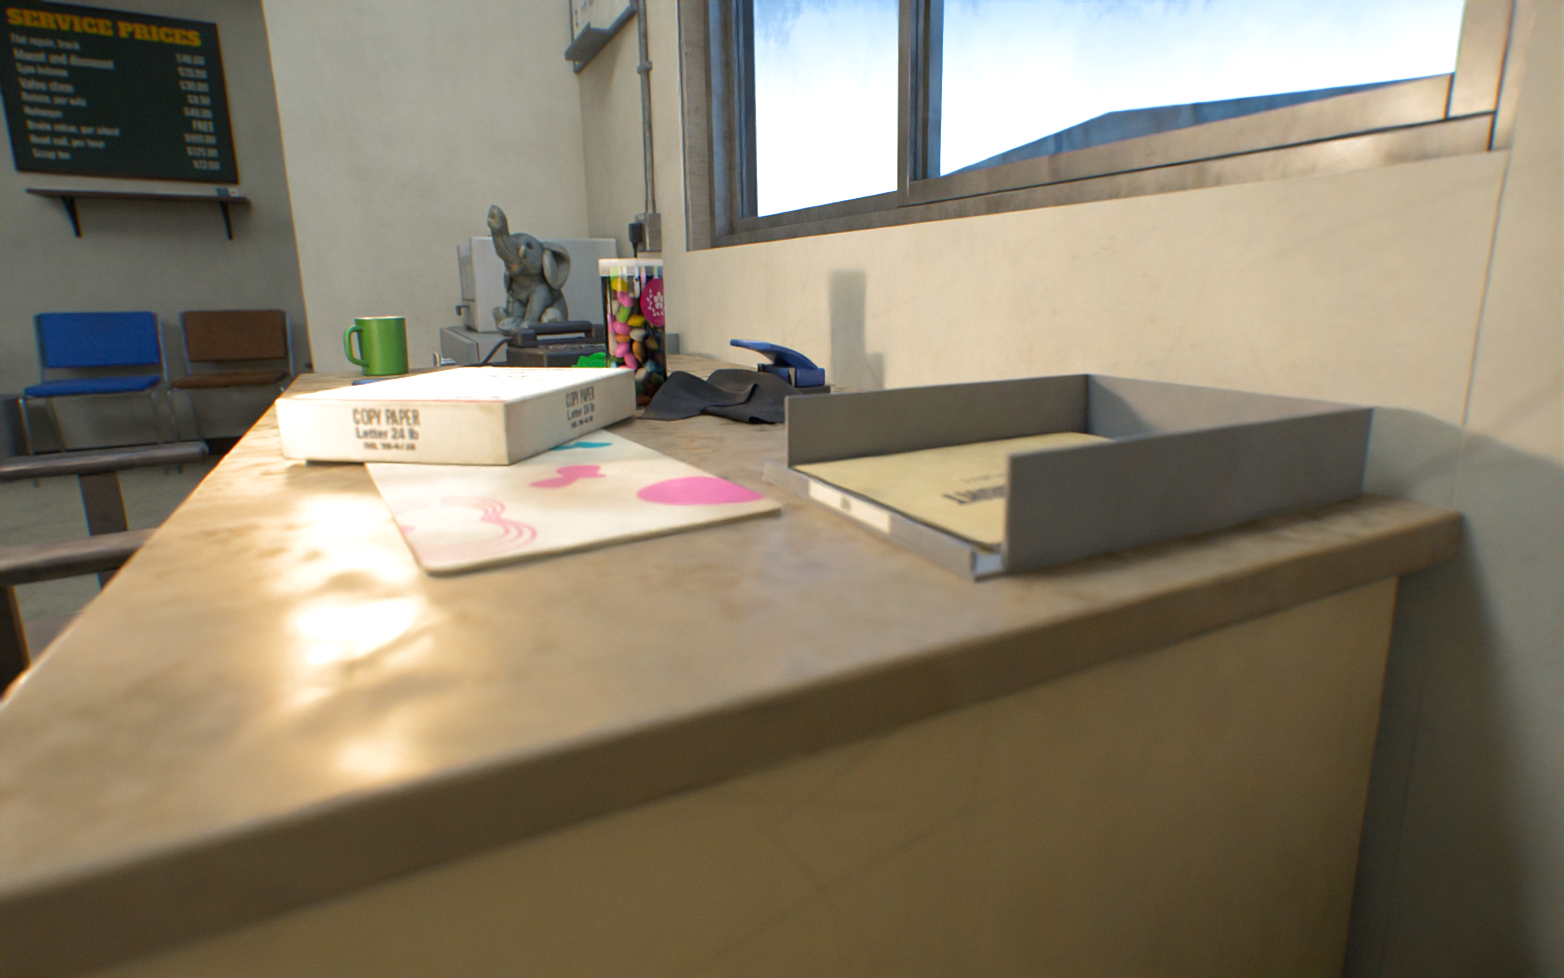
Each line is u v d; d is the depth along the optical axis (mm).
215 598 401
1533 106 477
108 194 4202
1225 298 661
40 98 4164
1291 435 510
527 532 487
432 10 2255
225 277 4648
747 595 396
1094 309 784
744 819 331
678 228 1810
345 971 268
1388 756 586
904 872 378
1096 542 445
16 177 4185
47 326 4257
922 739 368
